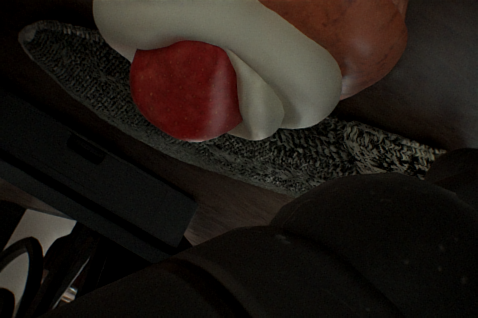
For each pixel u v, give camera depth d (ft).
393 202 0.200
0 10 1.670
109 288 0.185
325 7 0.637
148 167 2.289
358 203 0.201
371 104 1.237
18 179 2.171
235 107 0.710
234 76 0.683
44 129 2.231
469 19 0.918
